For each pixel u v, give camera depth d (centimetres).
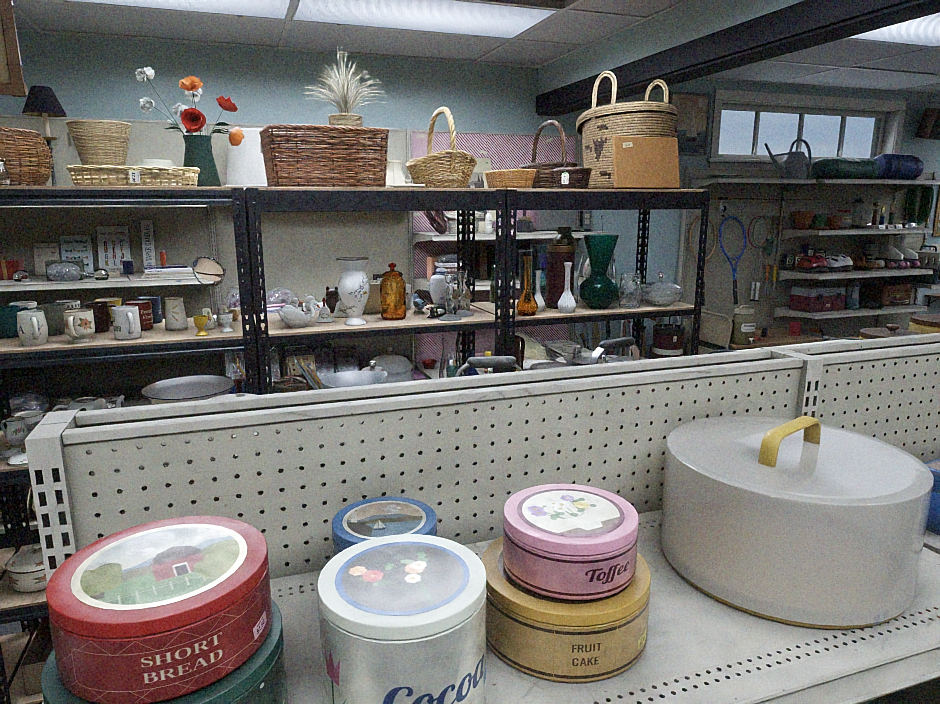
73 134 223.8
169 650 49.1
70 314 208.4
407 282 438.5
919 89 534.7
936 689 112.5
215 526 62.1
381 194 229.3
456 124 433.0
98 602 50.2
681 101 482.3
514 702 61.7
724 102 504.9
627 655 65.2
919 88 530.1
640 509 100.7
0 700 222.3
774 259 536.6
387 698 53.2
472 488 90.3
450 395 85.9
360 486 84.8
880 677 67.5
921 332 158.4
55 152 358.4
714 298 524.9
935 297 599.8
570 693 62.8
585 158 282.8
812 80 494.9
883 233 518.4
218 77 381.7
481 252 426.2
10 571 223.1
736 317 478.5
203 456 77.5
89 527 74.9
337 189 224.2
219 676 51.8
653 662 67.0
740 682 64.2
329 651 55.4
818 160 503.9
